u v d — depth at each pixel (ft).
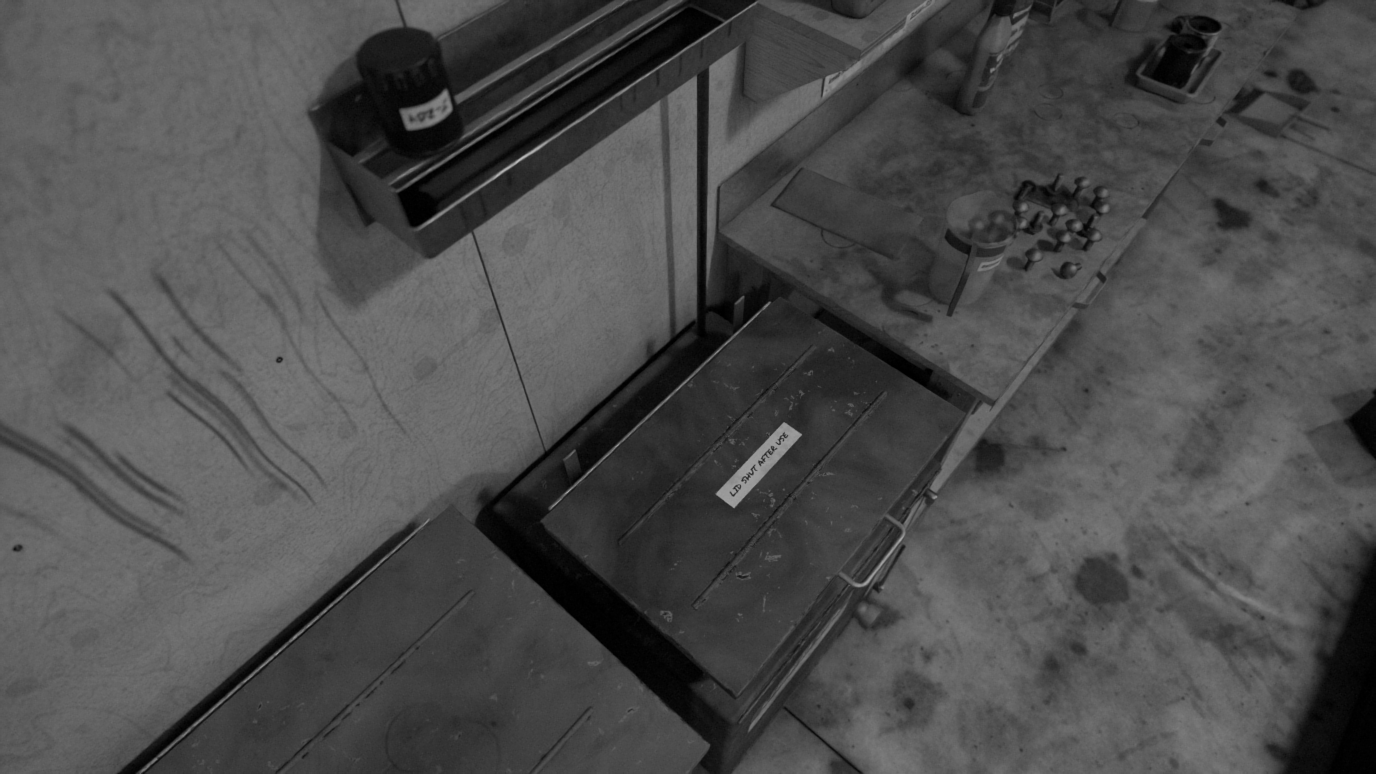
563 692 3.316
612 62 3.164
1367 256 8.672
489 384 3.931
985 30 5.030
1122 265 8.634
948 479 6.620
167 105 2.053
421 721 3.254
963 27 6.090
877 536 4.281
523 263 3.596
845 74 5.000
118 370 2.362
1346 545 6.764
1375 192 9.250
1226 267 8.602
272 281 2.612
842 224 4.871
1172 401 7.624
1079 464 7.248
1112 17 5.862
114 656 2.998
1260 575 6.624
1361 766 5.598
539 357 4.145
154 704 3.328
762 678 3.866
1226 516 6.934
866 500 3.804
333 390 3.116
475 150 2.868
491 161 2.832
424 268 3.128
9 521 2.359
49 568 2.559
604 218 3.888
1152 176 5.108
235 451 2.896
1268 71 10.609
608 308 4.408
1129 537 6.836
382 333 3.150
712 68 3.871
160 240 2.241
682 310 5.148
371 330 3.094
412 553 3.676
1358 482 7.104
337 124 2.449
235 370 2.696
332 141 2.469
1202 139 5.807
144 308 2.317
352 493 3.573
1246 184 9.349
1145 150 5.254
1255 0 6.275
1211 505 6.996
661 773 3.135
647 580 3.591
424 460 3.866
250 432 2.904
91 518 2.577
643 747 3.191
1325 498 7.019
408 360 3.362
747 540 3.695
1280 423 7.468
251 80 2.186
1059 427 7.475
